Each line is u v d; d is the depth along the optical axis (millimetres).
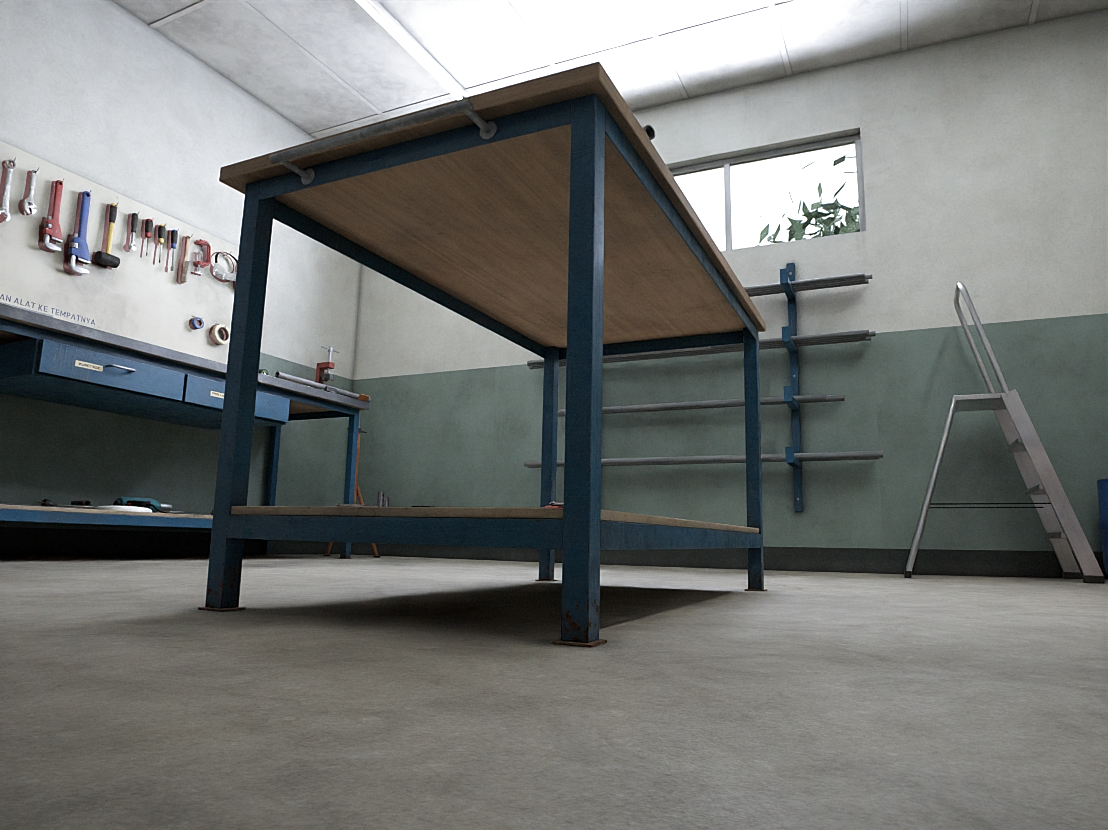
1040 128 3516
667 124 4399
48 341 2608
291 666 752
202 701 583
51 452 3250
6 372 2647
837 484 3674
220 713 547
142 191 3721
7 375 2641
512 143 1230
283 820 346
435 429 4772
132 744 458
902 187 3758
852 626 1233
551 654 880
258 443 4346
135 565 2627
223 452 1298
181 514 3114
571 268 1052
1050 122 3500
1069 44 3513
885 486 3576
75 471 3345
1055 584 2664
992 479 3381
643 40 3851
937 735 526
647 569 3560
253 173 1346
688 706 615
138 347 2918
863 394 3687
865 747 494
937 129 3726
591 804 381
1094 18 3480
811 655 906
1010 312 3455
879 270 3746
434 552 4629
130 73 3678
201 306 4001
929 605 1681
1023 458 3262
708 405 3909
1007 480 3354
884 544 3537
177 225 3882
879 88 3886
